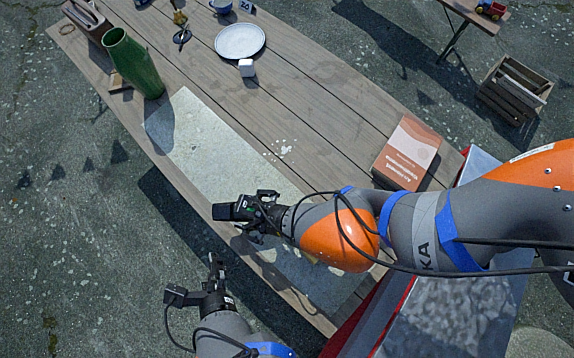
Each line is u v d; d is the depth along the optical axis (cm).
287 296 73.0
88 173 162.4
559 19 207.0
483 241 27.2
